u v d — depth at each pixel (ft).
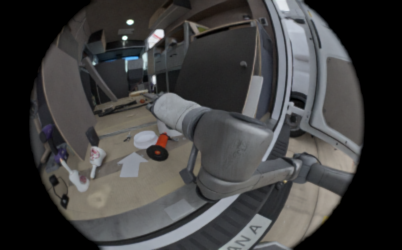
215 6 1.969
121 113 2.785
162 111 0.640
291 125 4.247
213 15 2.692
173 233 0.445
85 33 1.486
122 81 5.517
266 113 2.538
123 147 1.284
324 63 0.697
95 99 4.593
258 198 0.750
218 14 2.519
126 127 1.890
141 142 1.279
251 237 0.487
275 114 2.184
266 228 0.550
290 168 0.548
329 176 0.223
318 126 1.305
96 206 0.362
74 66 1.003
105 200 0.477
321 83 1.000
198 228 0.525
